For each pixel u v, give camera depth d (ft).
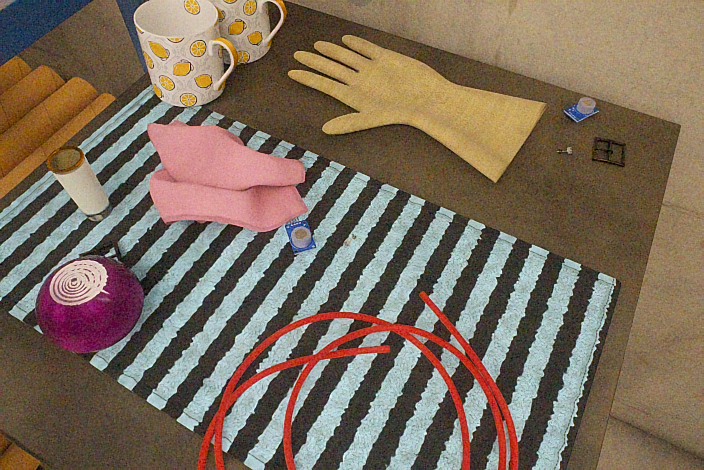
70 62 3.761
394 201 1.626
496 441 1.226
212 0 1.788
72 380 1.322
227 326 1.390
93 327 1.226
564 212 1.619
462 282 1.464
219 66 1.821
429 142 1.786
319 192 1.646
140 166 1.707
